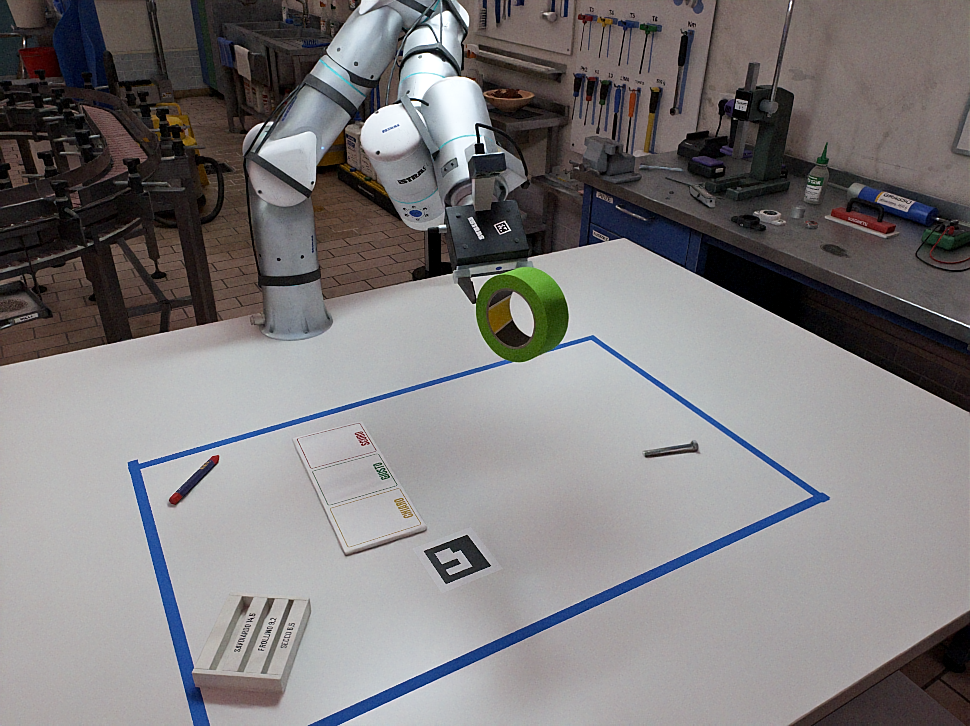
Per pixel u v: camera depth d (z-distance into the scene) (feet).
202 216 15.811
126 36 24.772
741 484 3.966
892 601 3.287
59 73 18.724
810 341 5.364
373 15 4.320
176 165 9.021
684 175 8.593
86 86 11.701
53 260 7.432
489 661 2.985
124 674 2.907
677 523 3.697
